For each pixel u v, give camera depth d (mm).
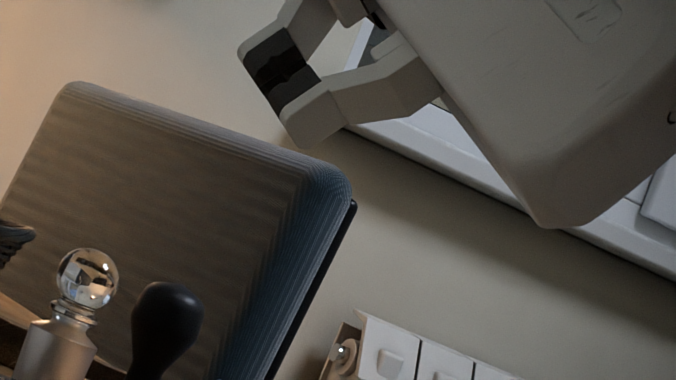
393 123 2178
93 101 1731
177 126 1633
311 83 593
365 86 584
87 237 1648
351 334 2220
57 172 1719
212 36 2150
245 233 1511
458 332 2325
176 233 1569
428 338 2309
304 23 618
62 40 2079
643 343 2440
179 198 1586
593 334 2407
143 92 2124
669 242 2530
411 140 2190
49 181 1722
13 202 1746
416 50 576
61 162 1722
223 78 2162
